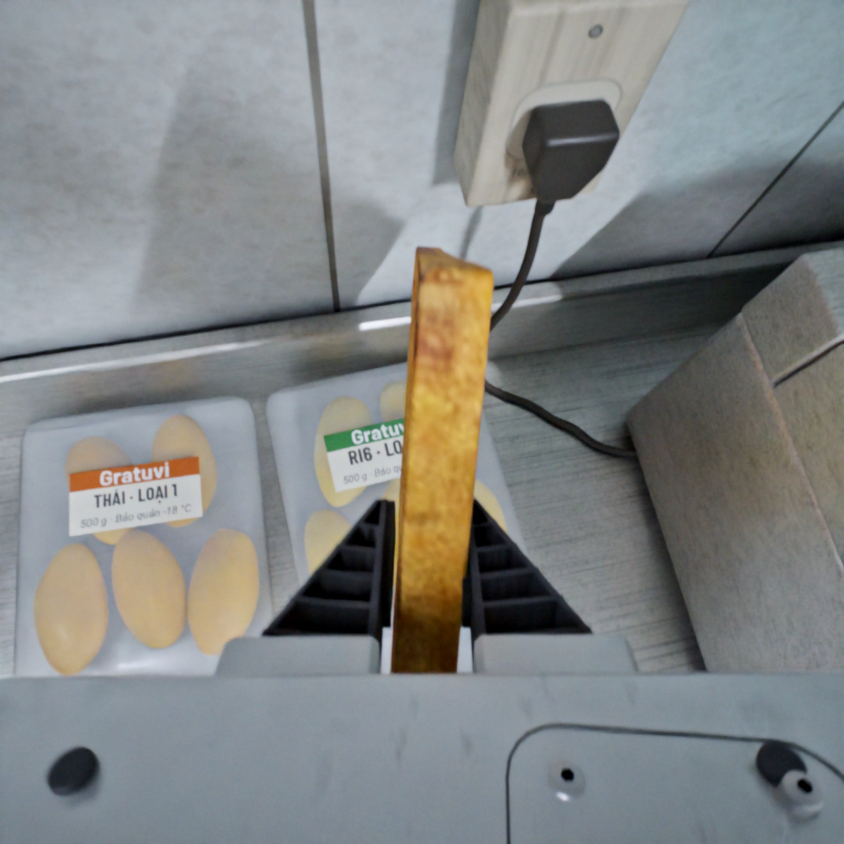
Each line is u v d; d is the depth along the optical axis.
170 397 0.514
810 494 0.350
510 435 0.557
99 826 0.083
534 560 0.523
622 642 0.121
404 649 0.150
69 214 0.332
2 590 0.484
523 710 0.097
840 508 0.329
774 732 0.094
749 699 0.098
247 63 0.270
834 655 0.351
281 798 0.086
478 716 0.096
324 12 0.256
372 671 0.117
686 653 0.508
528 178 0.326
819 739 0.093
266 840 0.082
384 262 0.436
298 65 0.276
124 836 0.082
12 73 0.253
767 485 0.382
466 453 0.138
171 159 0.311
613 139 0.276
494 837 0.082
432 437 0.138
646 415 0.515
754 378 0.378
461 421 0.137
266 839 0.082
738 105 0.359
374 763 0.090
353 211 0.377
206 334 0.459
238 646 0.121
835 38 0.326
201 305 0.439
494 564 0.153
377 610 0.133
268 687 0.101
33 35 0.240
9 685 0.101
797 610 0.375
